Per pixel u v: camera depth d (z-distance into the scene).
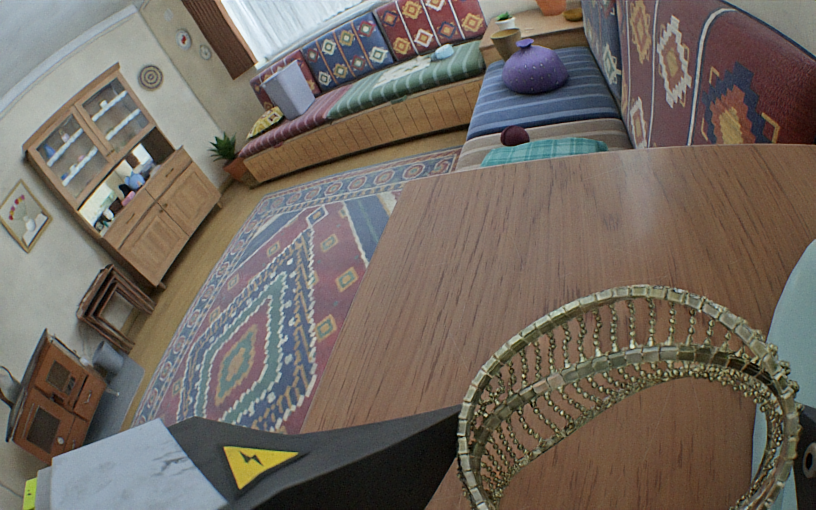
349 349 0.172
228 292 1.944
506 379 0.129
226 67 2.631
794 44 0.119
